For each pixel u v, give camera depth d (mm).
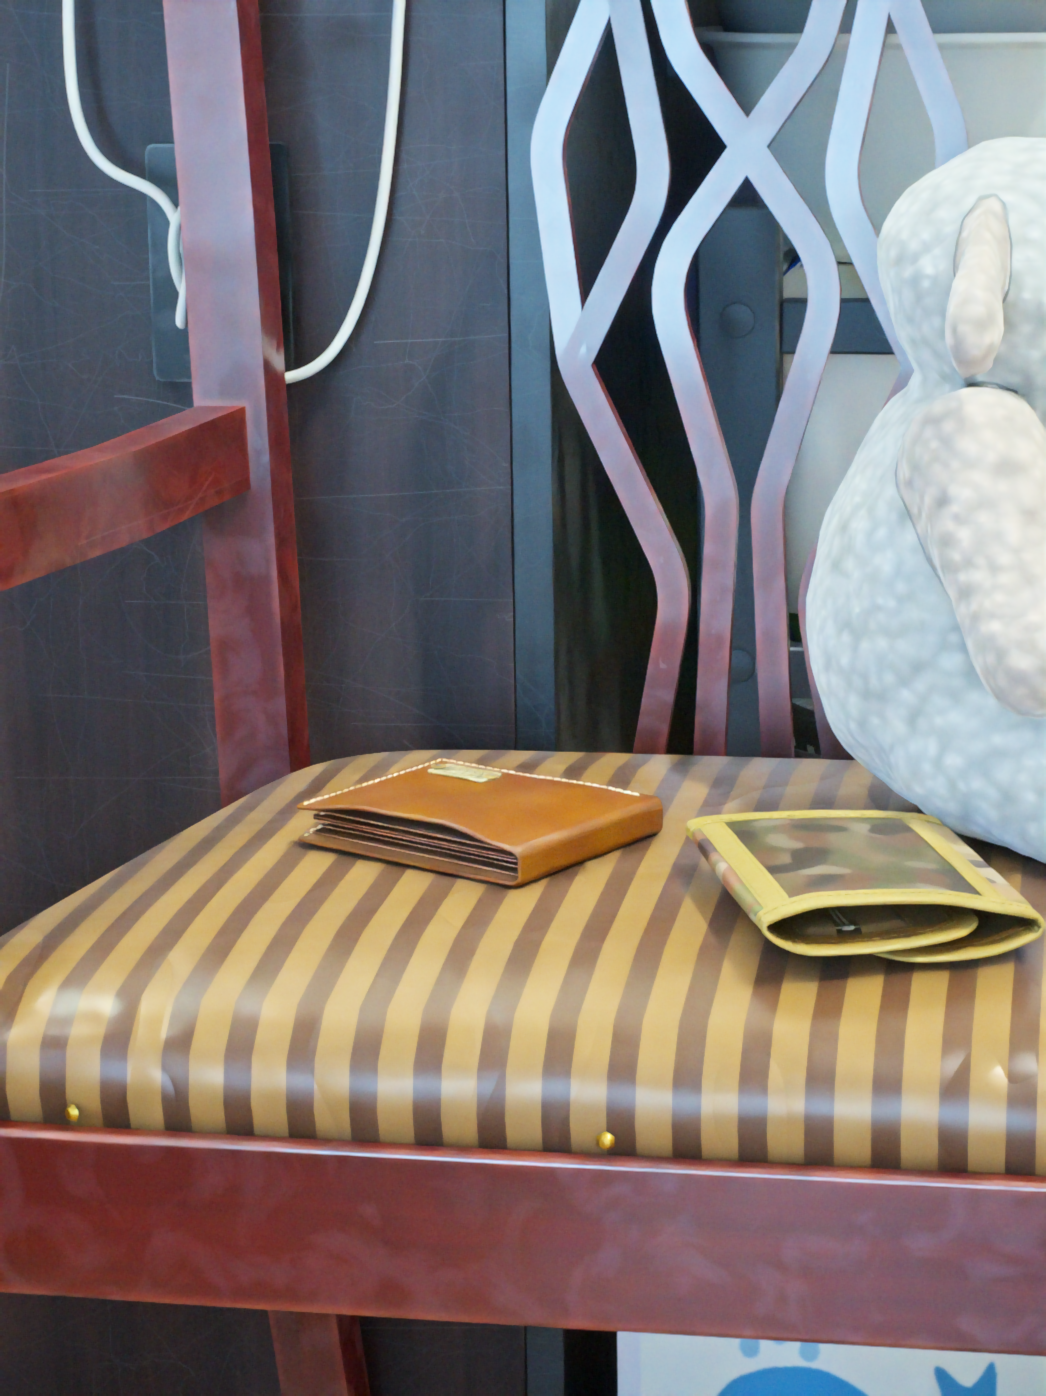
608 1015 1060
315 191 1494
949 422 1162
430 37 1468
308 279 1504
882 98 1713
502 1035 1059
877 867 1114
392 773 1281
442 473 1514
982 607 1144
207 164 1416
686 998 1070
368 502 1524
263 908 1159
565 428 1539
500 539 1517
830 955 1073
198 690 1562
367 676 1544
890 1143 1030
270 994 1085
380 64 1475
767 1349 1615
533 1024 1060
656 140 1401
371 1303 1071
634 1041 1051
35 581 1564
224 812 1320
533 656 1527
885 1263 1035
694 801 1292
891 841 1155
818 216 1778
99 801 1584
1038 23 1686
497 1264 1060
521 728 1537
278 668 1450
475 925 1135
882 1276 1036
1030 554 1142
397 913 1150
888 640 1201
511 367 1497
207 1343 1644
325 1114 1063
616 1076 1044
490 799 1231
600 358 1643
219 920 1149
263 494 1436
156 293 1514
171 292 1512
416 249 1492
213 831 1286
